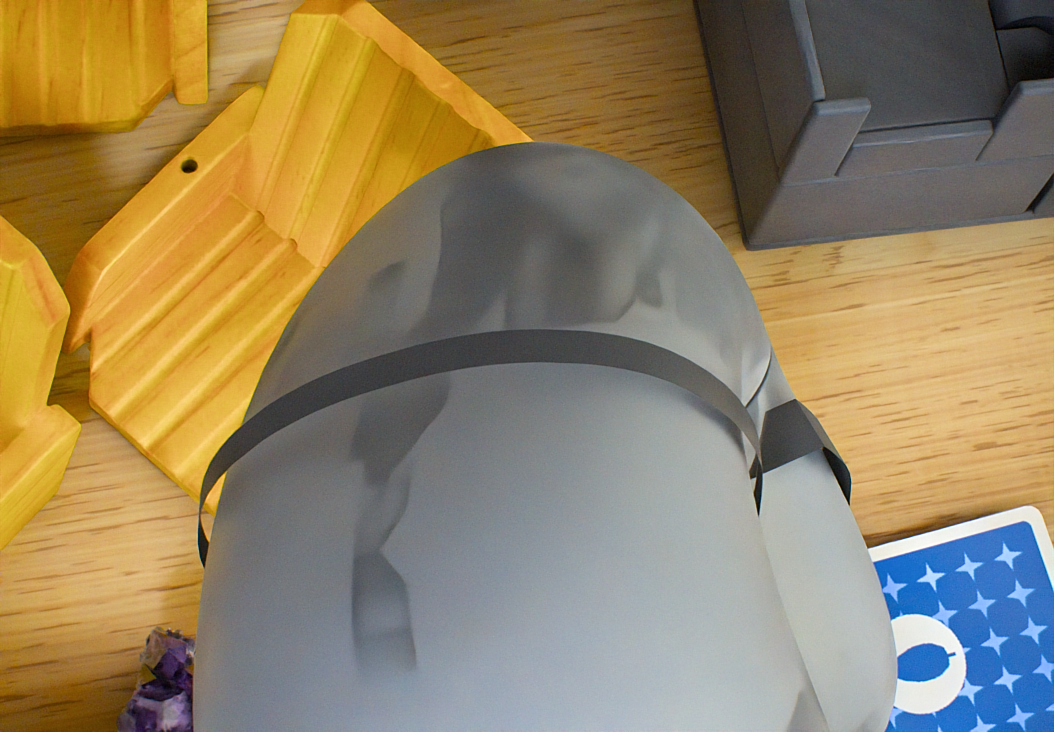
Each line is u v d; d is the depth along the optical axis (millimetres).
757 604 338
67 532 645
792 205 657
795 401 424
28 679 633
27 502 632
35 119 671
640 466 339
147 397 651
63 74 676
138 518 649
